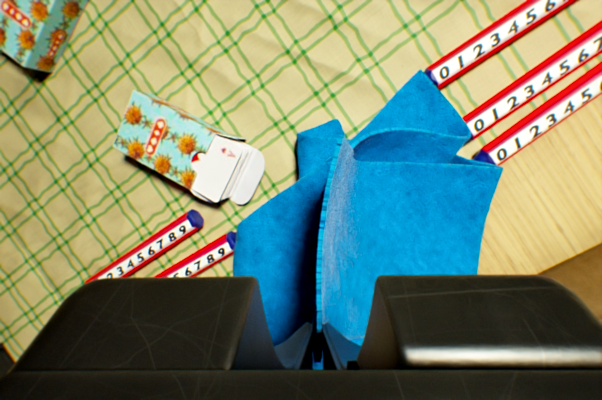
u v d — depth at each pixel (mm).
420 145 197
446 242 217
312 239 231
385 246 203
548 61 194
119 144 234
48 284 290
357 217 193
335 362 82
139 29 243
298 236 230
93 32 249
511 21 192
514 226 222
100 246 276
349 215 186
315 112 231
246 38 232
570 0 189
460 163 209
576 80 195
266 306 237
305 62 227
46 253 286
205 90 242
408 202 211
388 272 198
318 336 131
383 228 205
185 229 245
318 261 137
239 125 241
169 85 246
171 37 240
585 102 193
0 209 287
